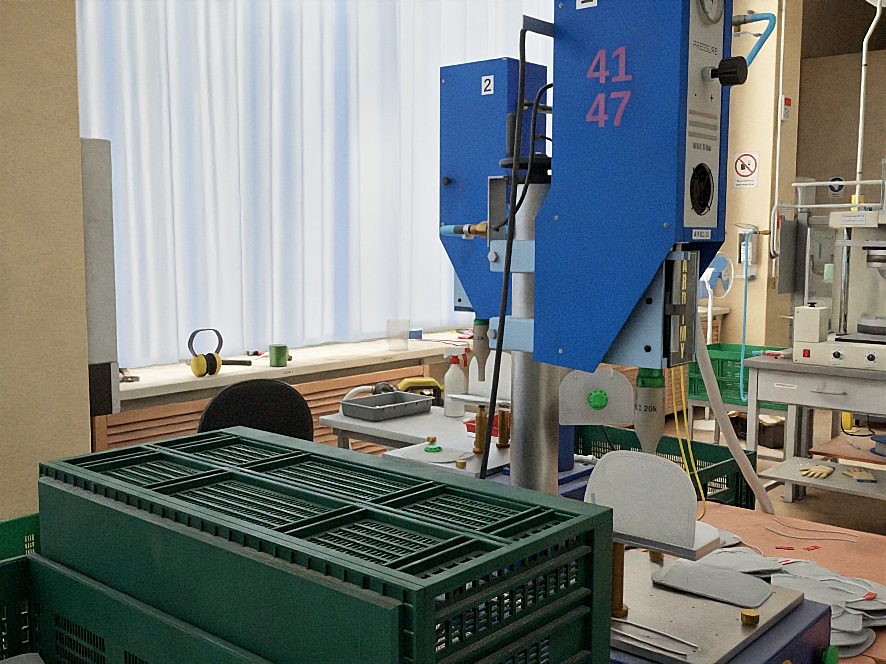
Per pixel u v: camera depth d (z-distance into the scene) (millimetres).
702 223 1181
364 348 4672
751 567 1612
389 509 921
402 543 851
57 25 2855
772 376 4253
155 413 3526
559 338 1244
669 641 1120
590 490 1205
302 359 4257
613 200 1175
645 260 1152
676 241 1128
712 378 1943
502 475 1950
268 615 817
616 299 1183
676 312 1143
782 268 4596
